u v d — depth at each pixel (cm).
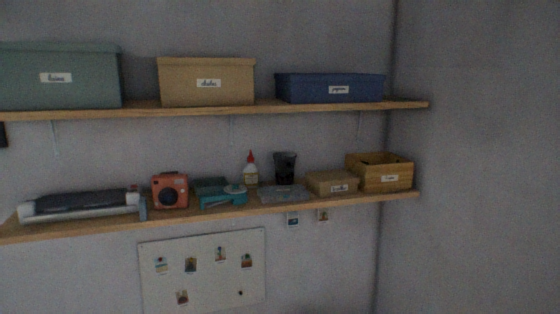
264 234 154.0
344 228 166.4
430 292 139.9
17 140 119.9
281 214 155.1
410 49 141.2
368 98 124.1
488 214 111.4
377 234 172.8
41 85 96.1
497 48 104.6
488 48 107.4
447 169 126.5
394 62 151.6
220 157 141.1
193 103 108.6
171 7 123.5
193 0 125.0
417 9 135.9
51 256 131.8
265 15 133.2
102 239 135.6
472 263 118.9
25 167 122.5
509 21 100.5
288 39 137.8
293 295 167.1
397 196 136.1
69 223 109.2
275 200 125.9
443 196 129.3
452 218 125.9
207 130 137.1
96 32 118.9
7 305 131.6
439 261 133.8
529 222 98.9
